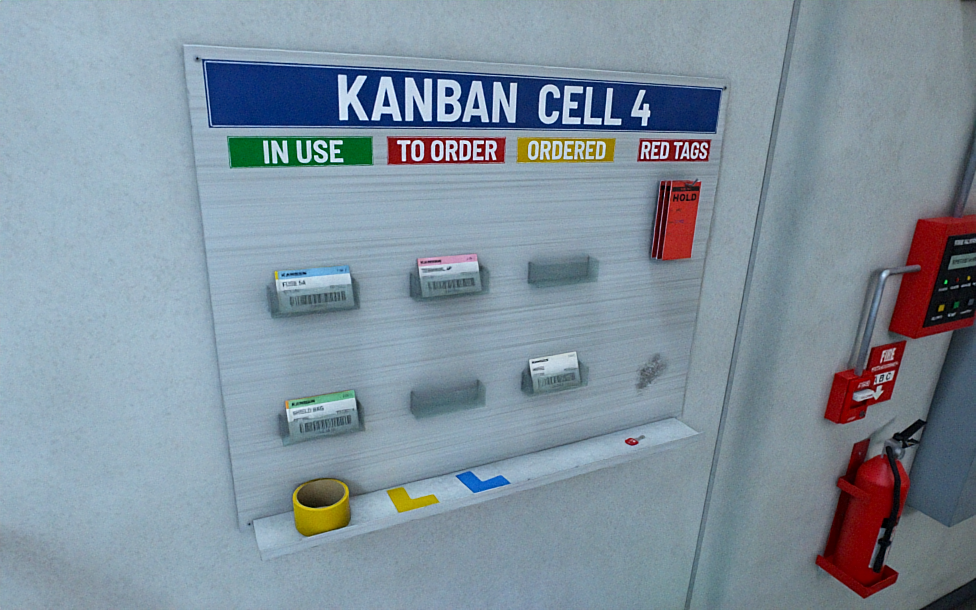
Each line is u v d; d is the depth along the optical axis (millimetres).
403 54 848
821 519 1783
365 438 1000
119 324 795
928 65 1356
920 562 2216
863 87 1283
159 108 740
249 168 795
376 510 989
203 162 769
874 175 1392
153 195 767
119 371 813
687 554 1531
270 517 963
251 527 958
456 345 1021
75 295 762
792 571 1804
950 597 2446
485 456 1123
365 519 967
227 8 739
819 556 1828
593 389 1190
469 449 1102
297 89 791
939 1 1306
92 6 681
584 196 1041
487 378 1070
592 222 1065
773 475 1593
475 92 898
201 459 901
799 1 1129
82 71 695
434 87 869
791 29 1142
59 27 674
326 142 828
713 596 1650
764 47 1130
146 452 862
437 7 848
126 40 704
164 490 891
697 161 1127
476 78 892
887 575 1795
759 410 1475
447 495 1034
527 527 1247
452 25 865
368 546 1085
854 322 1540
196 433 885
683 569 1545
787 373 1479
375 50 830
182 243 799
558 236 1043
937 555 2267
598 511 1328
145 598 930
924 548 2192
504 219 987
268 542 908
